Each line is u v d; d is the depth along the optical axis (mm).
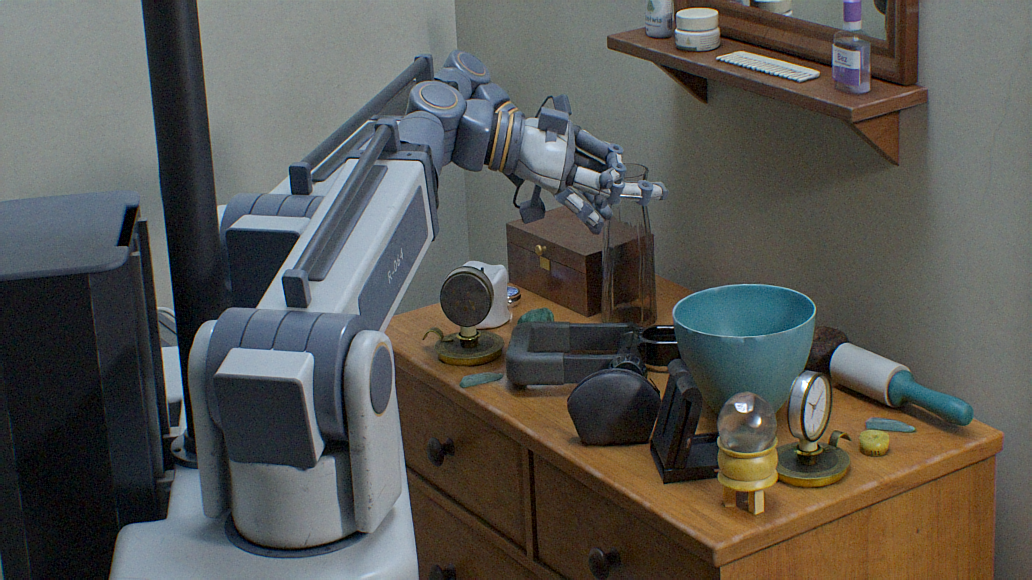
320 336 1697
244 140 3200
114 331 1793
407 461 2823
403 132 2015
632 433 2392
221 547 1747
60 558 1837
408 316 2848
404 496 1835
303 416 1674
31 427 1795
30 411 1791
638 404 2384
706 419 2454
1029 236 2302
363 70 3294
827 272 2638
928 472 2311
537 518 2522
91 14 3006
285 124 3235
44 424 1796
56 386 1786
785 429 2413
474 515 2681
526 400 2543
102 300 1776
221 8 3124
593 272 2789
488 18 3274
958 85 2353
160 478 1884
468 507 2690
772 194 2708
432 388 2705
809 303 2453
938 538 2369
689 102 2832
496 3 3242
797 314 2485
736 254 2808
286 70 3214
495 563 2646
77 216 1895
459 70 2522
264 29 3175
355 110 3303
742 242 2789
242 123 3191
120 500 1830
